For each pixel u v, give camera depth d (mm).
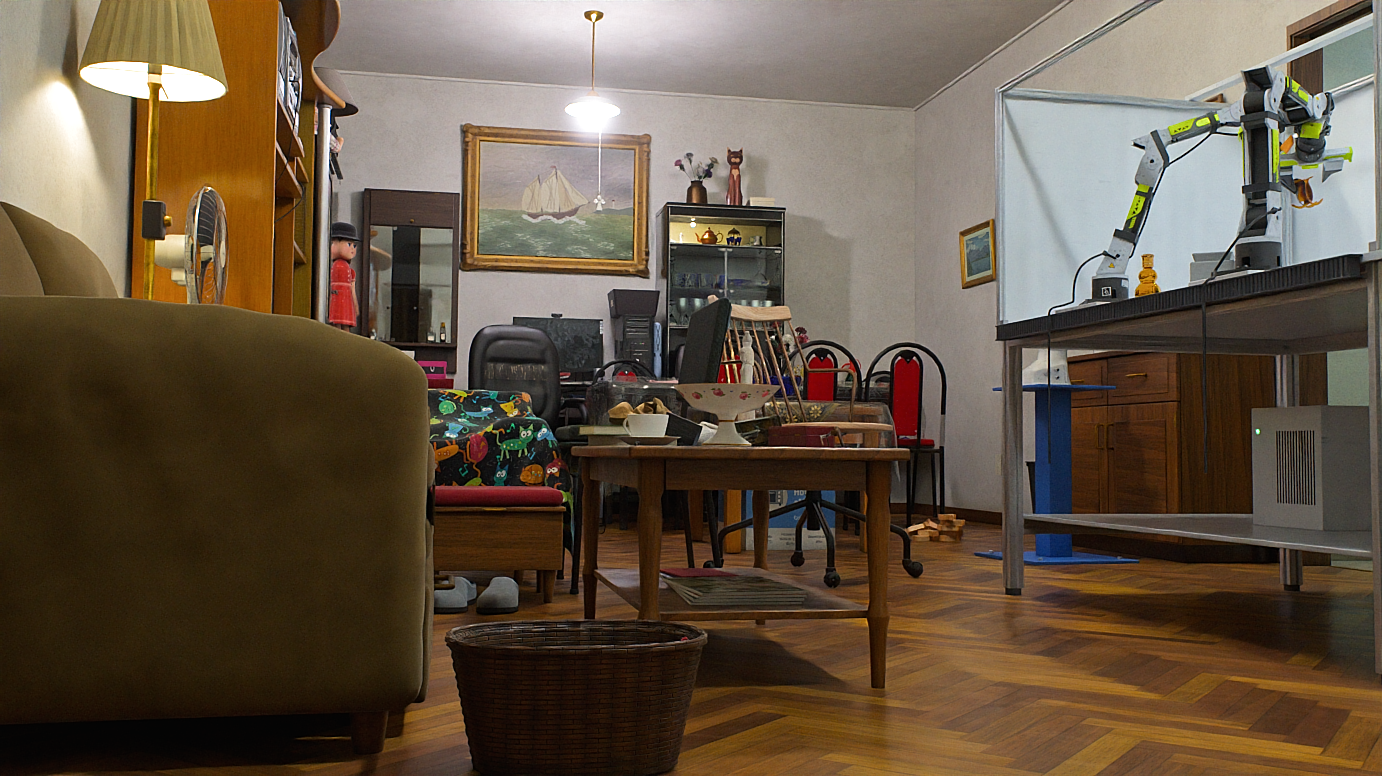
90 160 3566
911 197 8705
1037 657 2563
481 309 8095
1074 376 5611
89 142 3553
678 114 8413
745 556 4947
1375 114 2333
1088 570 4506
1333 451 3079
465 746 1749
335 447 1666
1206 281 2711
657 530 2136
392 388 1686
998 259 3778
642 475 2137
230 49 4078
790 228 8525
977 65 7701
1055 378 4938
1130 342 3820
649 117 8373
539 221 8178
